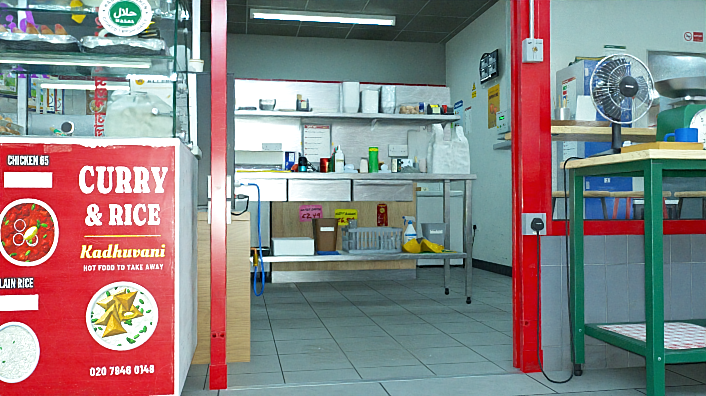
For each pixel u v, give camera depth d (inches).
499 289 198.13
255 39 292.52
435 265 280.66
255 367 102.04
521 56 99.24
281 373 98.31
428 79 307.43
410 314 152.24
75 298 69.90
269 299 177.77
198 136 105.70
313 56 297.32
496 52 240.81
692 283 104.01
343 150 183.27
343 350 114.03
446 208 186.80
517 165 101.59
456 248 271.39
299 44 296.22
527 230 97.15
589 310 100.55
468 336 126.12
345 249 175.34
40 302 69.23
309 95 181.76
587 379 94.44
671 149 78.85
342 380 94.23
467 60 279.34
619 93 91.94
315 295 185.64
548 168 100.57
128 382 70.75
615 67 92.05
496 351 112.93
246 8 254.37
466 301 169.02
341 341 121.71
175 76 72.95
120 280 70.80
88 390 69.97
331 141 182.11
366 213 223.68
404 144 186.65
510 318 146.41
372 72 302.39
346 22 273.95
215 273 90.05
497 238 246.51
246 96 178.48
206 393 87.80
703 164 79.79
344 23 275.43
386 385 91.53
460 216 271.99
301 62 296.23
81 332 69.95
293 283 215.23
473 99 272.09
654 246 78.10
